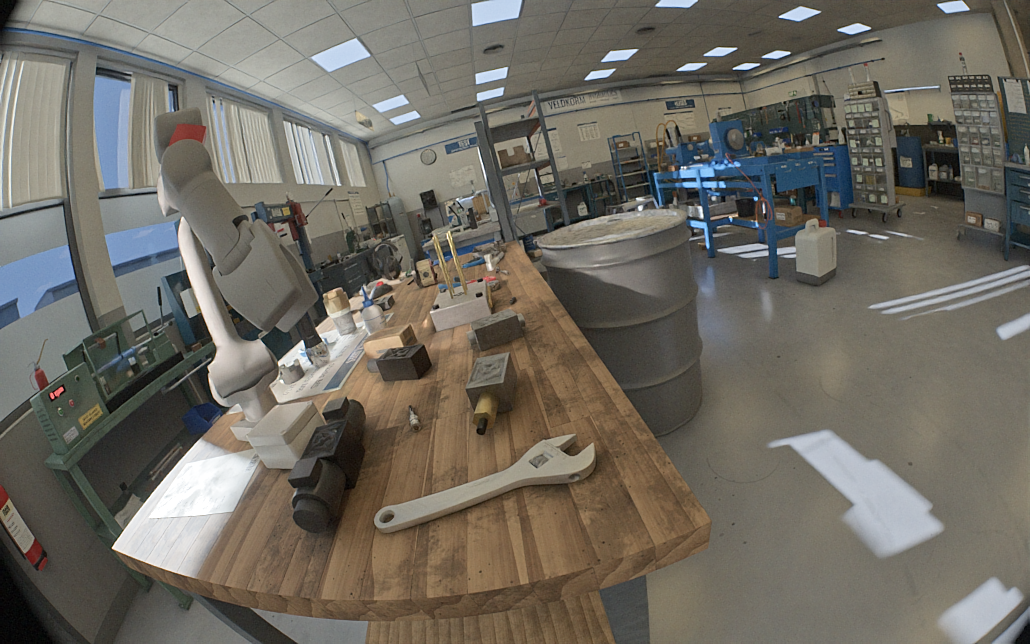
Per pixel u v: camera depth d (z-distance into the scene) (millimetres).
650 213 1612
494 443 351
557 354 509
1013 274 1026
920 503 555
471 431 380
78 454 465
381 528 250
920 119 3373
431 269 1179
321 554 229
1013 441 378
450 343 650
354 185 6297
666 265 1216
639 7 3600
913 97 3320
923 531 468
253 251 307
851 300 1844
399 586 198
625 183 8375
